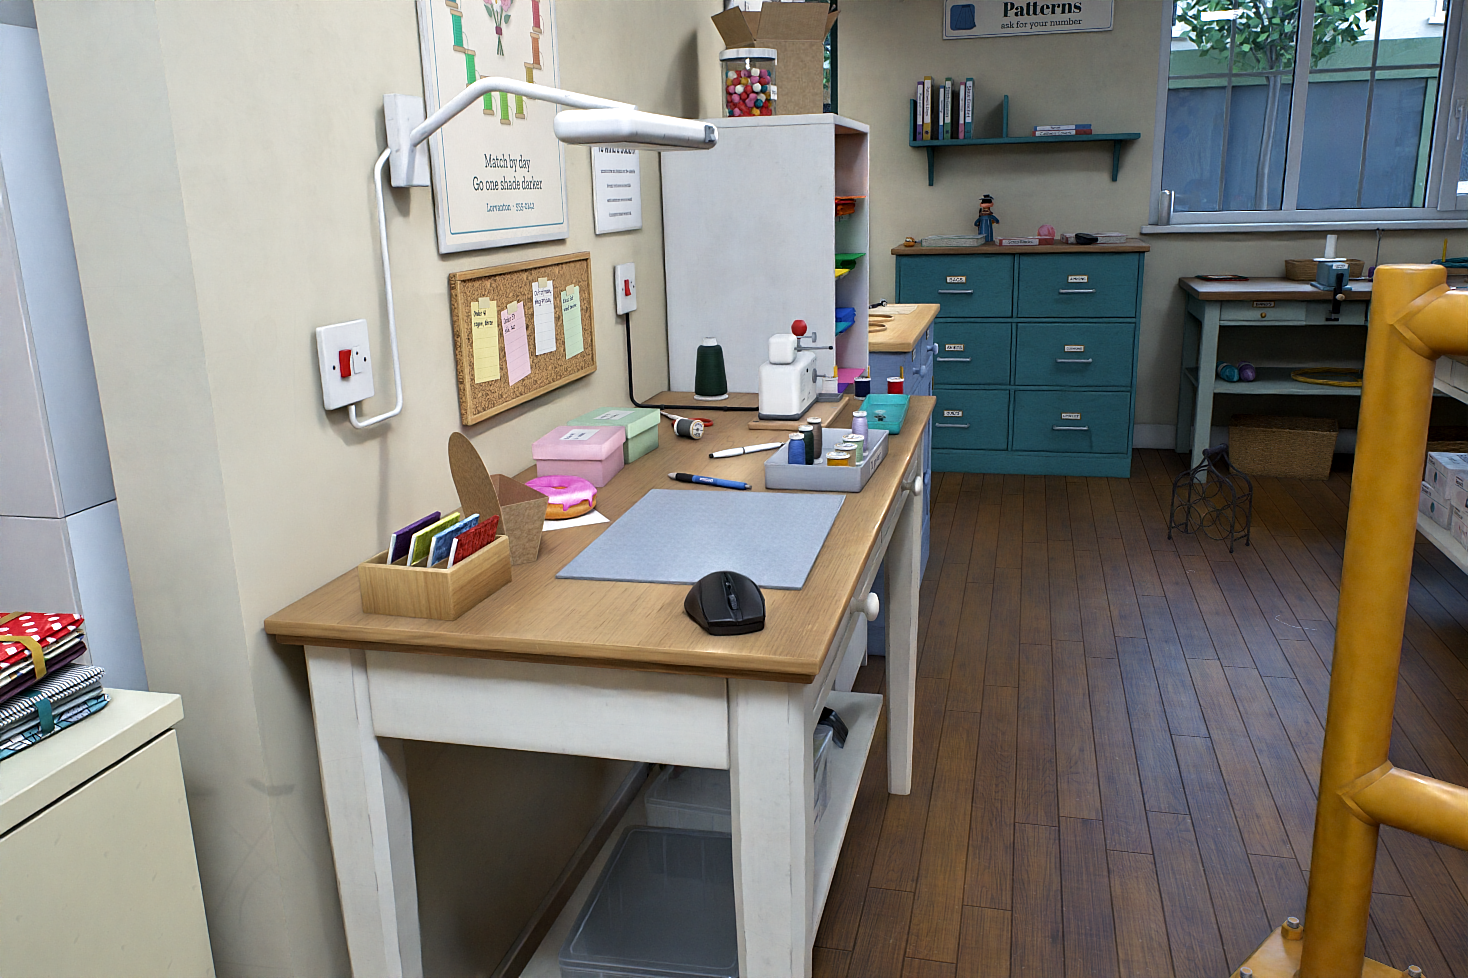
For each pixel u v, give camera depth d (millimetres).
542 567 1255
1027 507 4371
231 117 1062
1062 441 4786
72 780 937
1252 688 2786
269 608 1143
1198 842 2150
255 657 1125
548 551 1311
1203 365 4532
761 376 1928
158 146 998
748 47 2432
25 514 1136
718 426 1970
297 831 1202
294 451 1173
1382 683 1554
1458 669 2860
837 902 2000
